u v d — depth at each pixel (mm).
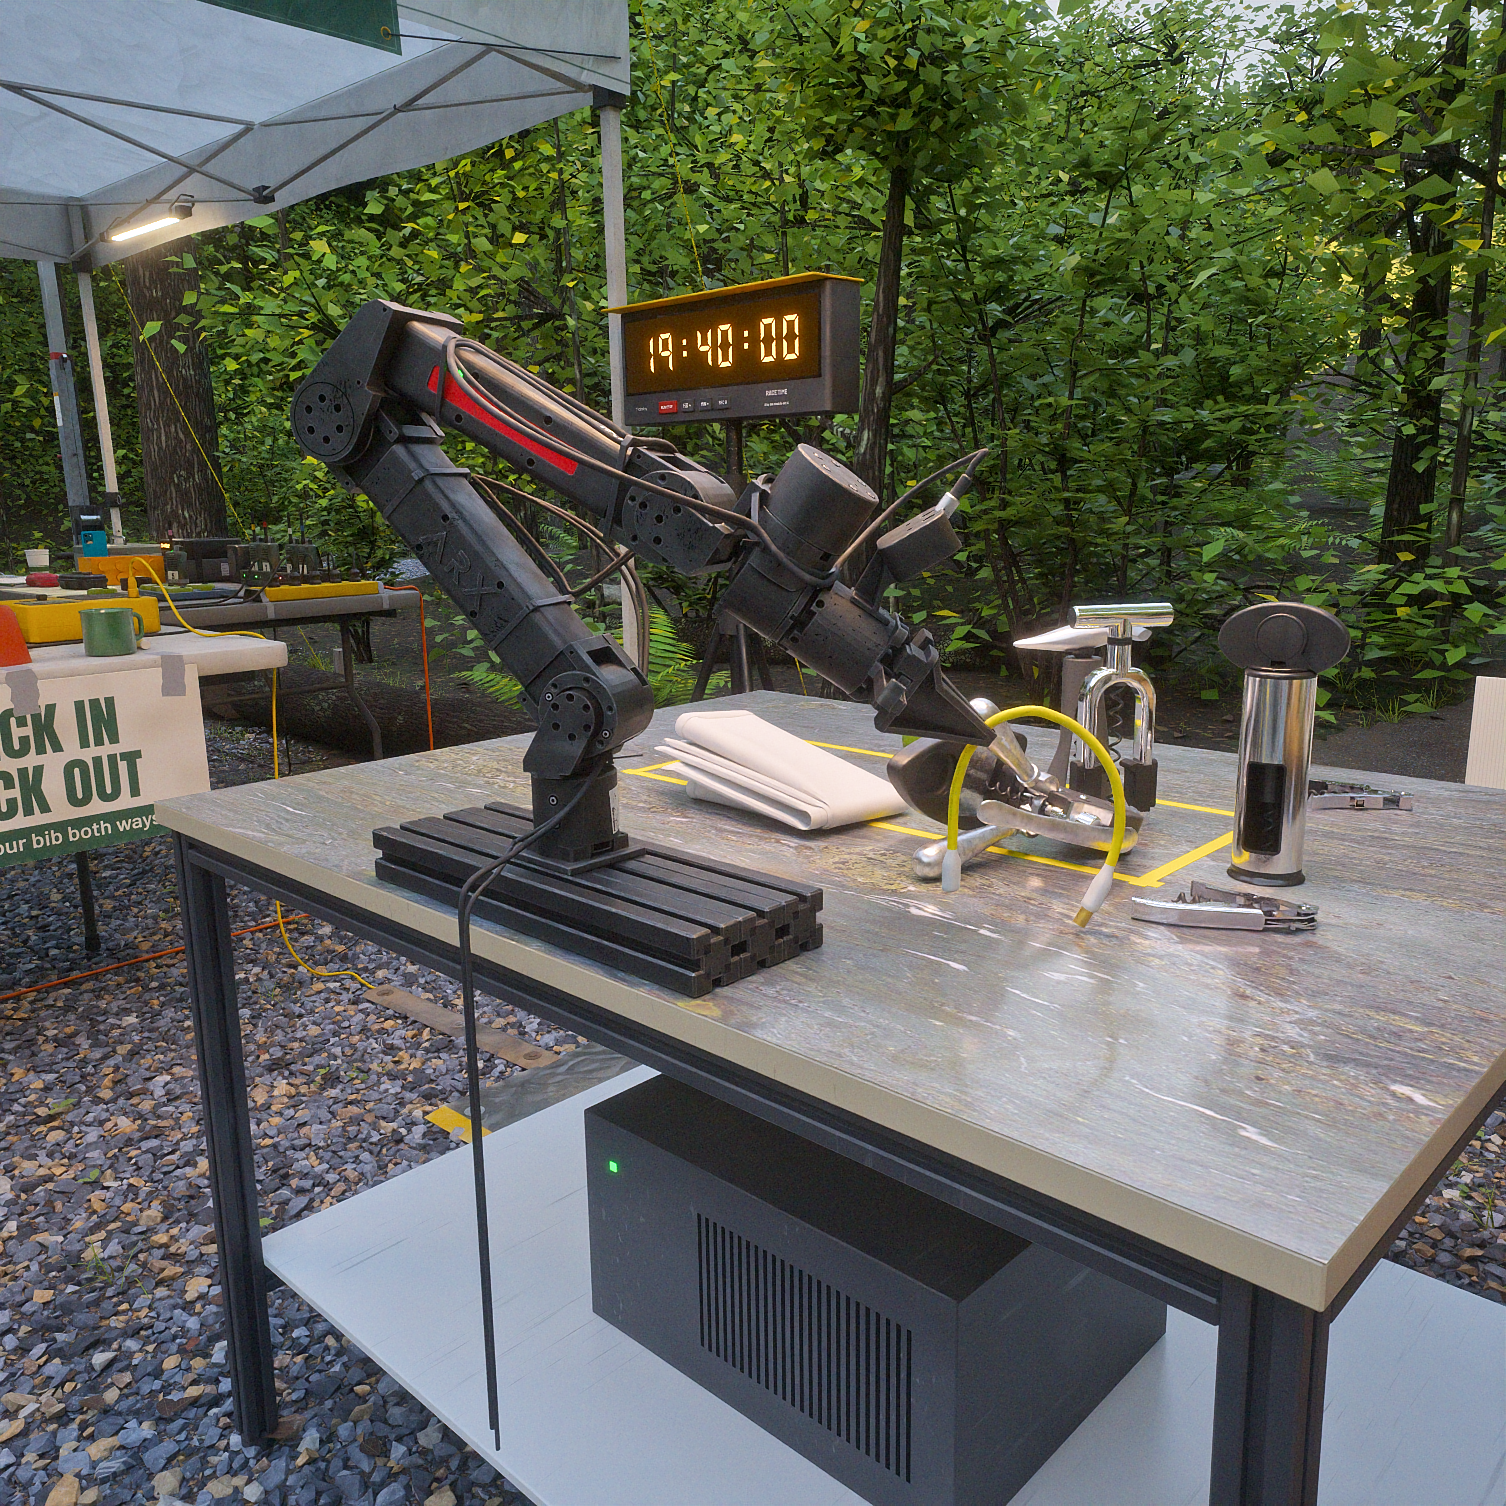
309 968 2677
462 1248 1368
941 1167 642
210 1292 1661
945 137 4529
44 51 3732
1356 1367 1172
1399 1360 1181
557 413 815
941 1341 937
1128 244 4434
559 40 2587
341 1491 1340
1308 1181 548
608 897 811
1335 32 5300
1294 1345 517
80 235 4715
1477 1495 1030
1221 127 6437
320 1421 1438
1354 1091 628
